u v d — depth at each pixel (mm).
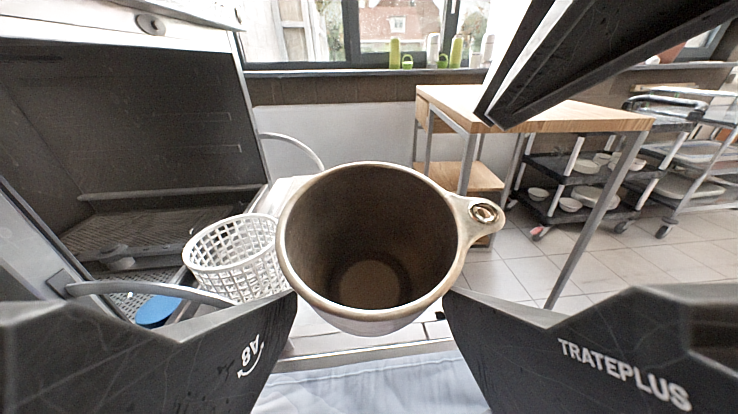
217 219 703
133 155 677
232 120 664
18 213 205
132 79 590
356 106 1659
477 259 1551
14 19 210
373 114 1700
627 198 2174
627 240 1697
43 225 218
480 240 1615
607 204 784
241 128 677
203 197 767
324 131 1720
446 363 235
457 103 906
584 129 660
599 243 1672
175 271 530
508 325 62
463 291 89
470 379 223
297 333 340
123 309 450
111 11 296
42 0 230
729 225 1834
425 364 234
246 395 67
